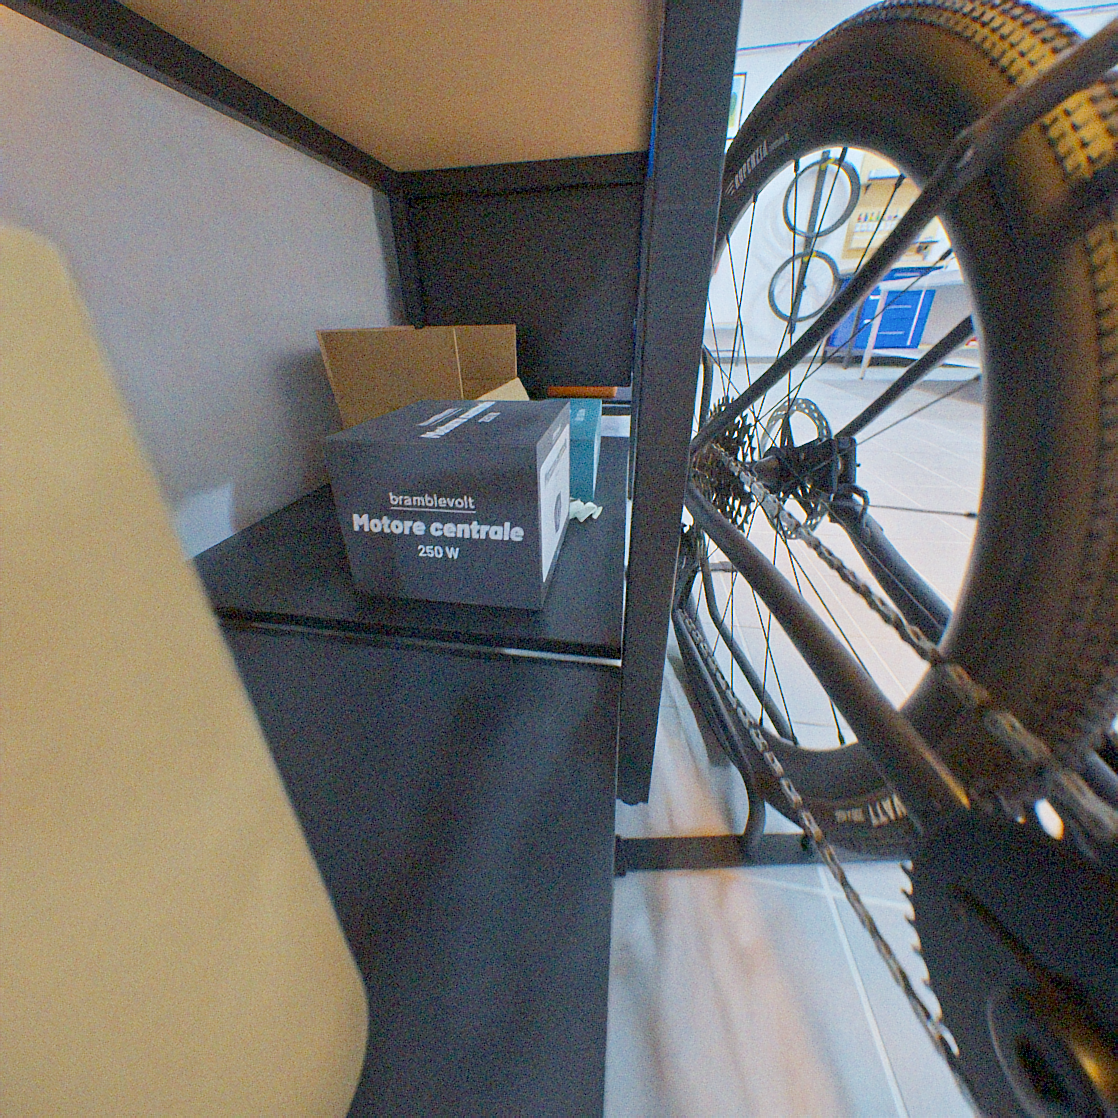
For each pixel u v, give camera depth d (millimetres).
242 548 689
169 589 108
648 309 295
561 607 530
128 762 97
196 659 115
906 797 230
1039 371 185
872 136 277
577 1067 204
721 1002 365
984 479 216
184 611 113
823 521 1199
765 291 4734
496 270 1209
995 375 205
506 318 1255
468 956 241
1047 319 179
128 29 522
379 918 257
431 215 1181
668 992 371
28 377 78
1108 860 146
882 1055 337
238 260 780
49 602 82
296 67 652
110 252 590
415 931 251
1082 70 150
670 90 248
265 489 867
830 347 4656
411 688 418
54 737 85
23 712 81
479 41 602
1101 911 146
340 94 732
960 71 211
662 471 339
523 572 507
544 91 738
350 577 603
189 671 112
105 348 590
